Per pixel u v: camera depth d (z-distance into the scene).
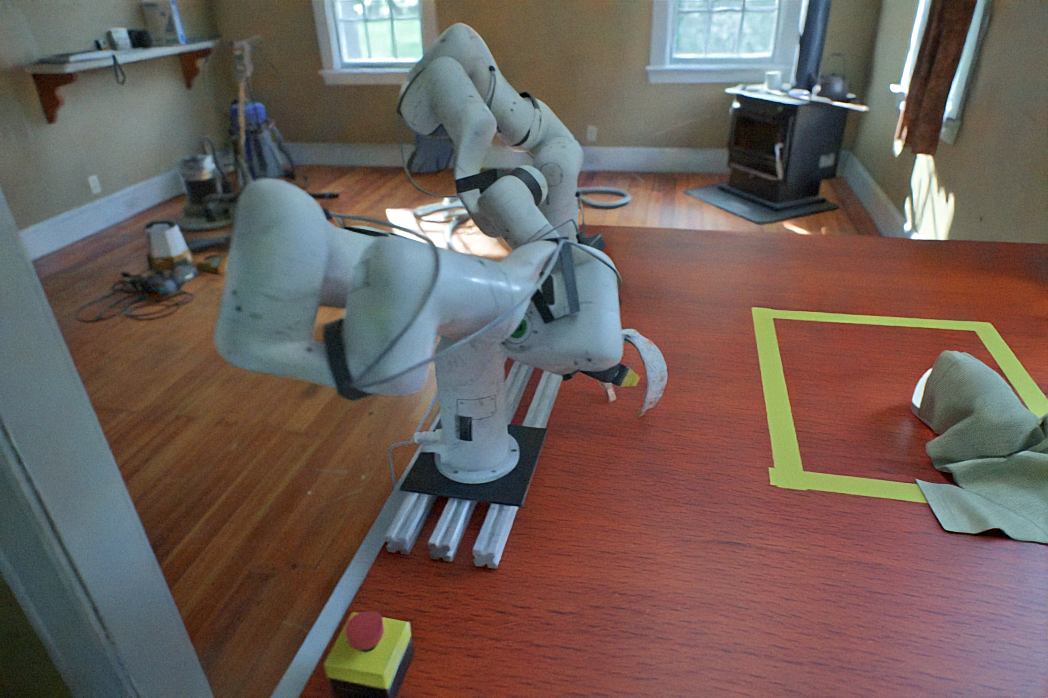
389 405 2.645
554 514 0.958
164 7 4.861
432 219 4.612
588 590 0.839
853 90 4.878
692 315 1.479
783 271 1.668
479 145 1.202
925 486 0.975
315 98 5.798
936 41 3.105
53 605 1.072
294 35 5.574
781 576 0.847
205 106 5.640
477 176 1.176
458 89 1.182
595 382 1.257
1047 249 1.726
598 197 4.907
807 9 4.186
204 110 5.632
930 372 1.081
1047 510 0.919
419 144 5.456
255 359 0.597
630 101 5.249
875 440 1.076
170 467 2.358
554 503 0.978
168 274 3.848
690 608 0.810
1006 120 2.650
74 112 4.436
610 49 5.100
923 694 0.706
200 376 2.894
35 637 1.177
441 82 1.187
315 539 2.030
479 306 0.640
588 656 0.759
